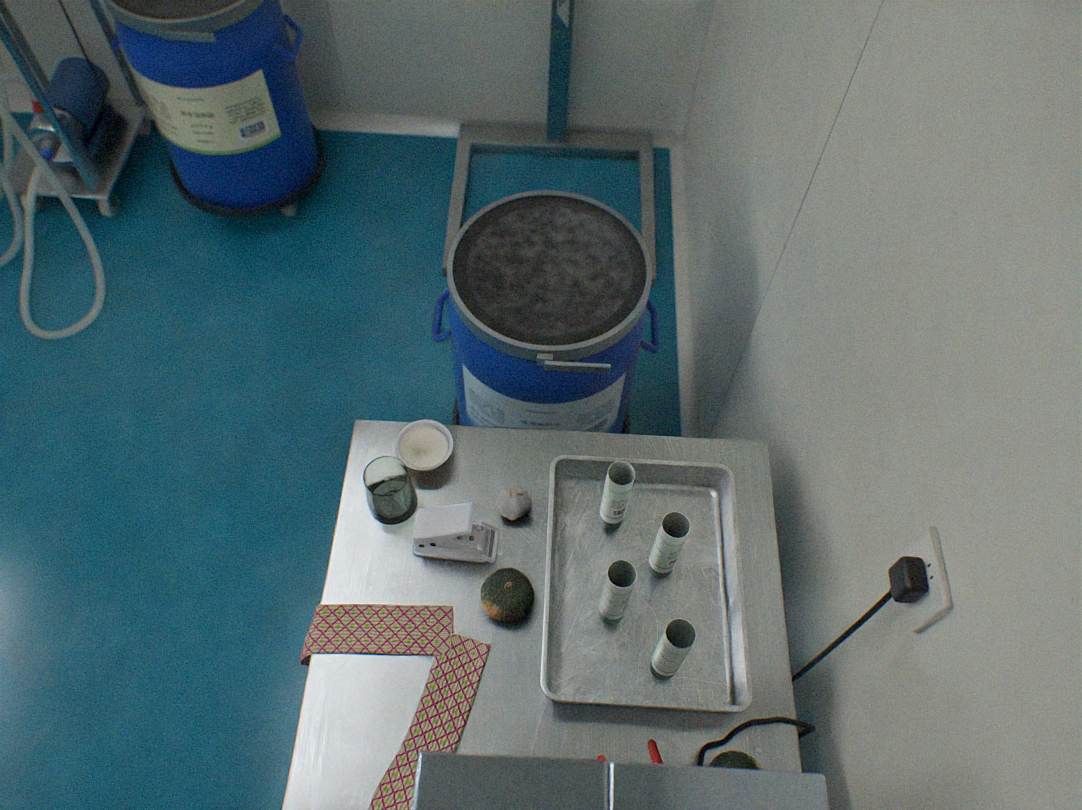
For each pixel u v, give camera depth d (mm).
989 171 825
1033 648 713
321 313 2425
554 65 2489
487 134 2747
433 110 2759
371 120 2798
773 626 1232
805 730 1195
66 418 2238
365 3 2457
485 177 2707
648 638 1215
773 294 1574
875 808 1012
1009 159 790
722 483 1310
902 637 961
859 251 1155
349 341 2378
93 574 2028
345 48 2585
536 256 1658
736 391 1825
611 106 2711
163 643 1950
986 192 828
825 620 1212
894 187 1050
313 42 2573
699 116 2498
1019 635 734
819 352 1296
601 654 1203
